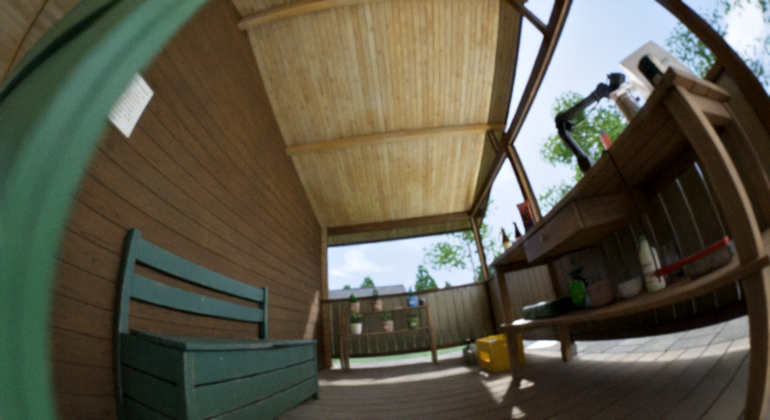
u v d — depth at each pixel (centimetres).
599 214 79.2
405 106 264.6
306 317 274.6
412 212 387.9
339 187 340.4
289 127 269.5
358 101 256.1
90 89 7.1
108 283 60.2
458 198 373.9
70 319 37.5
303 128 272.4
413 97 256.8
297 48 209.2
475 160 323.5
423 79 242.7
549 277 165.6
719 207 43.0
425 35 210.1
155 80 91.8
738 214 18.6
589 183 72.5
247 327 156.6
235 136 176.7
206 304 116.1
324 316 334.3
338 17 192.8
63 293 37.7
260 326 172.1
